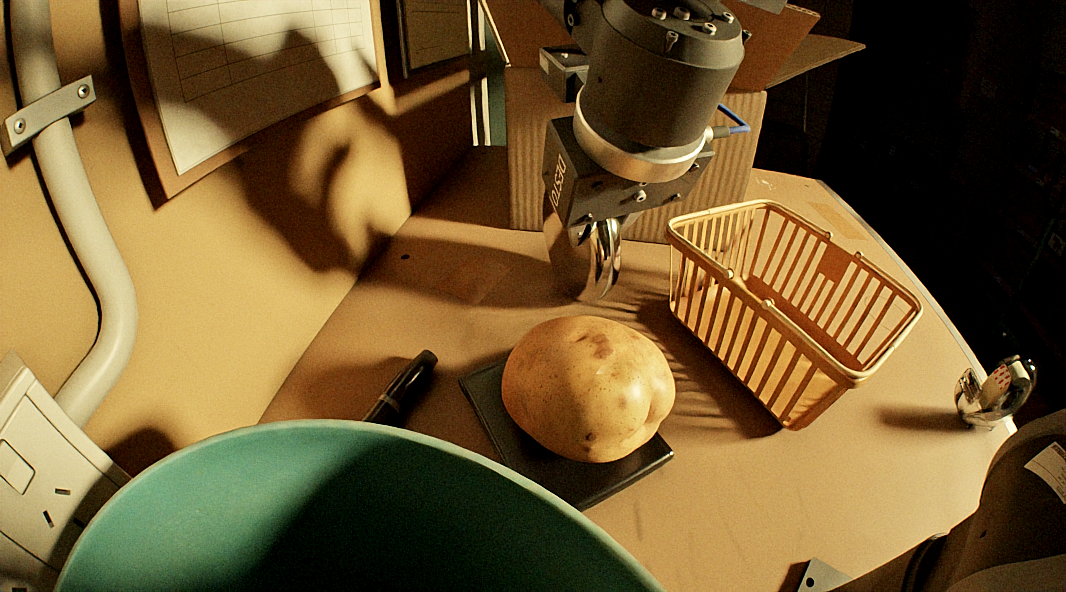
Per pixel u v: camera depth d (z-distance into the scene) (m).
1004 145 1.540
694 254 0.236
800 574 0.141
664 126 0.139
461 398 0.247
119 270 0.106
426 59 0.375
